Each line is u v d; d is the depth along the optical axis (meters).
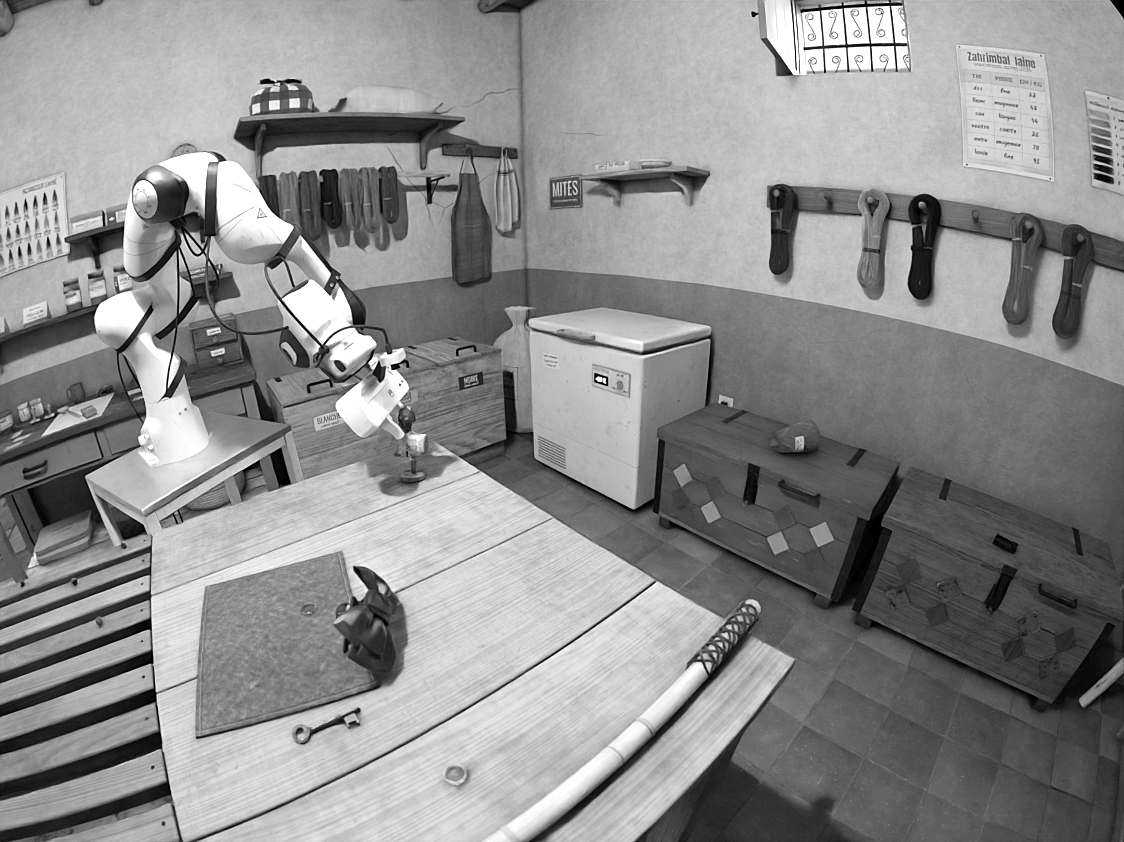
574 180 2.648
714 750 0.375
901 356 1.600
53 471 1.245
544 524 0.737
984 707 1.000
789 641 1.441
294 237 0.731
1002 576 0.992
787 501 1.580
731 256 2.075
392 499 0.809
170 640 0.467
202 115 1.627
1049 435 1.172
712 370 2.349
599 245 2.675
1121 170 0.663
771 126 1.694
